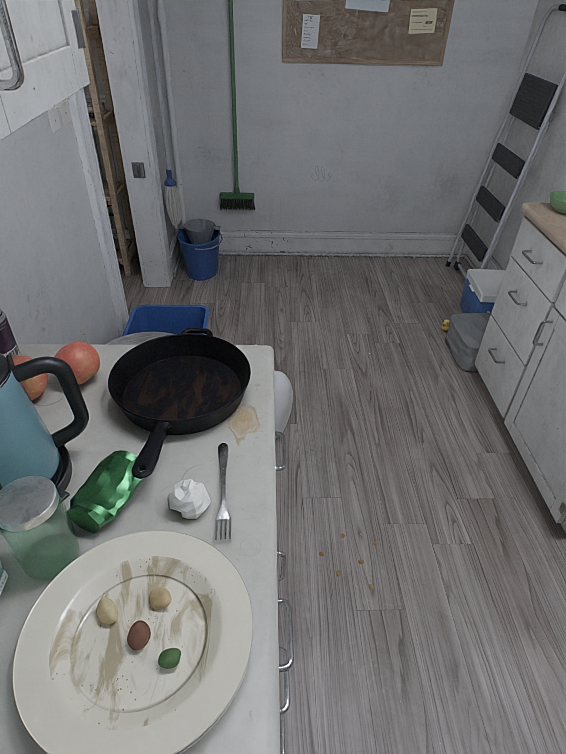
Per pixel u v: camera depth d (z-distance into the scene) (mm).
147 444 786
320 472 1991
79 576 639
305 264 3397
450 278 3293
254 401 949
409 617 1551
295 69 2815
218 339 1018
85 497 719
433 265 3434
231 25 2623
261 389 976
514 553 1733
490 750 1290
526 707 1368
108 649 586
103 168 3123
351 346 2667
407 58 2785
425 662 1451
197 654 584
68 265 1566
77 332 1643
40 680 546
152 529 728
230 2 2562
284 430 2168
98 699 545
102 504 713
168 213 2960
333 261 3443
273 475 819
